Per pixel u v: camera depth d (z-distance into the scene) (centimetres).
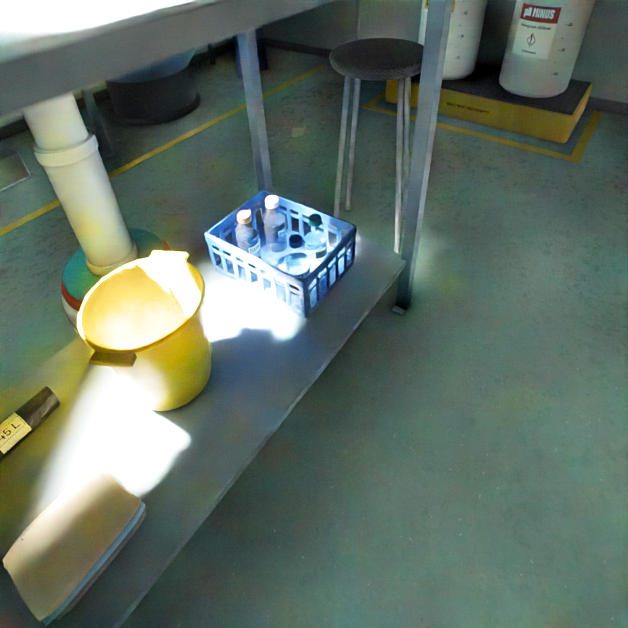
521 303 134.3
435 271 146.8
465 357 120.2
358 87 139.4
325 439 104.4
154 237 141.0
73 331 133.6
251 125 133.0
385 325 130.1
